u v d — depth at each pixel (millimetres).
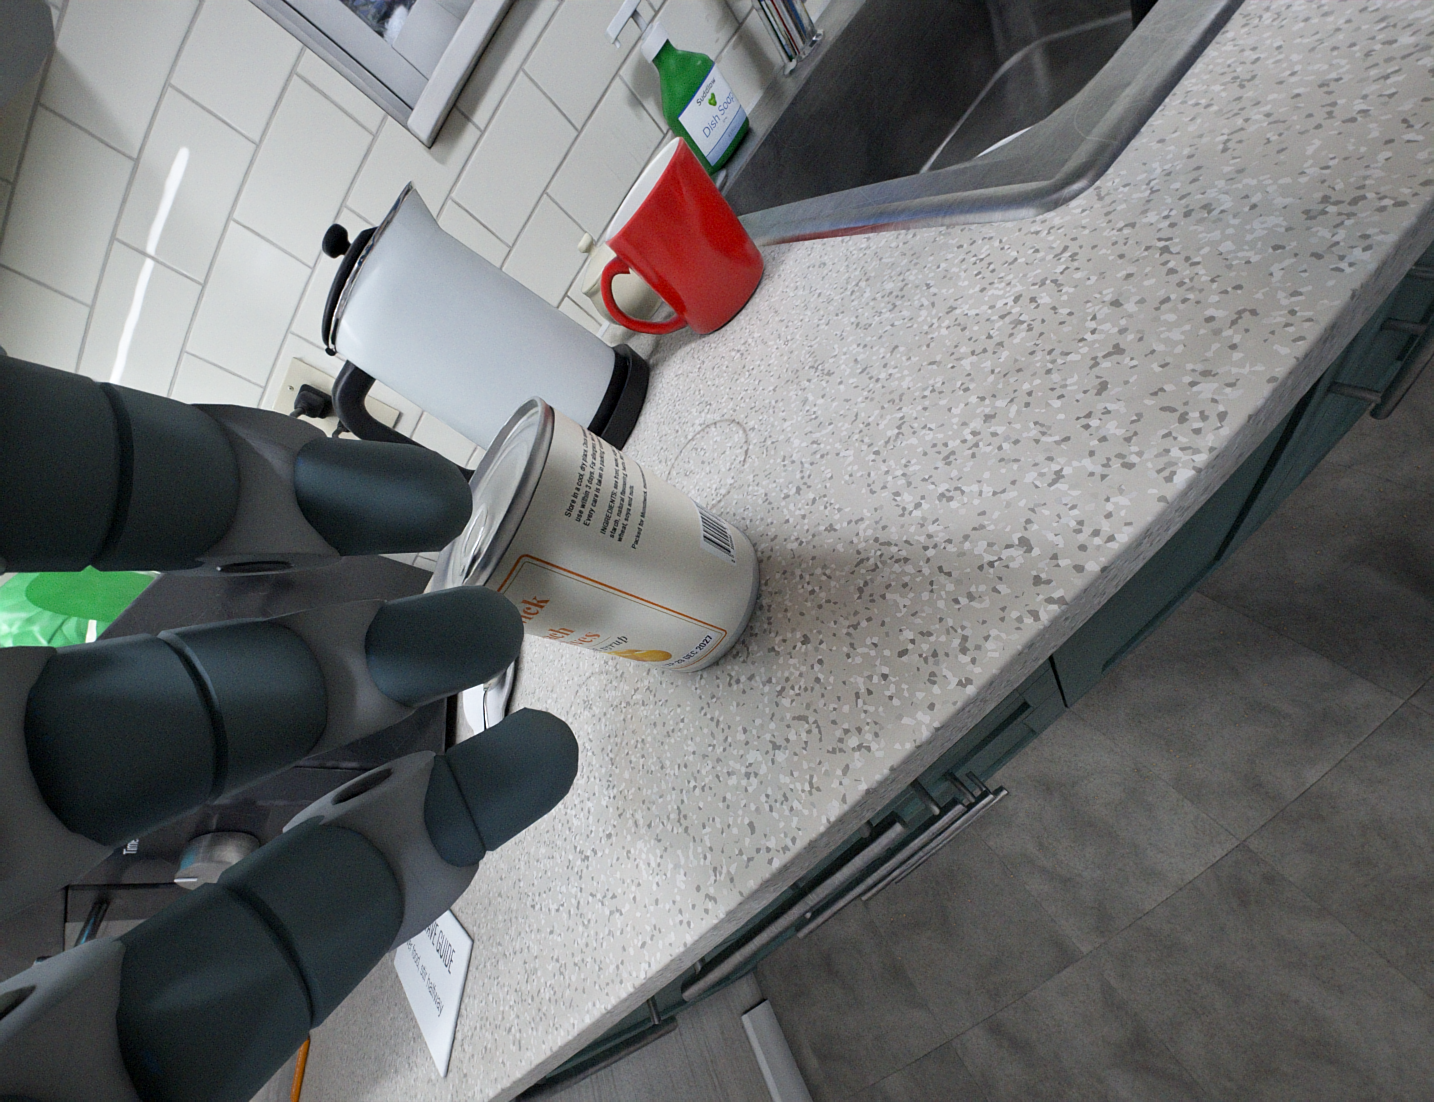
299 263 381
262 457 59
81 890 222
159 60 264
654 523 143
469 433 332
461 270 271
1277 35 106
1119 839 619
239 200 336
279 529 60
